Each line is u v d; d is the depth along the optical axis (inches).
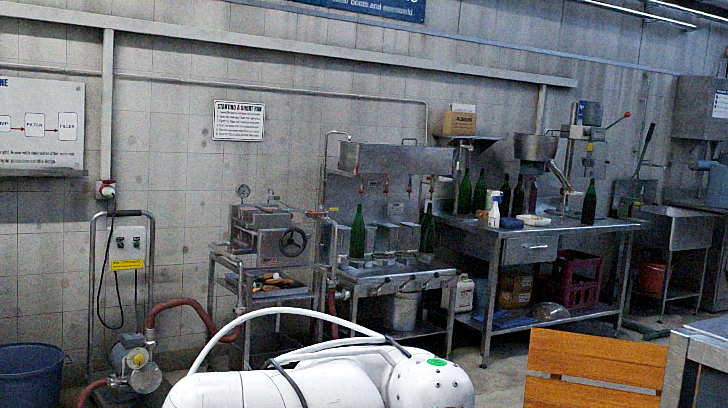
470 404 25.74
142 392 116.96
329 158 159.80
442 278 157.31
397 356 28.06
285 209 143.43
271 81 148.18
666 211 232.62
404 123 170.68
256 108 146.99
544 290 188.57
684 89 233.54
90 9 125.21
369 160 145.23
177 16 134.41
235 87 143.70
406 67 168.21
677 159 242.72
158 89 134.62
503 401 143.97
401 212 167.54
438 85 174.92
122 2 128.17
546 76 194.39
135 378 115.81
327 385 24.41
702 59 241.46
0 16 117.27
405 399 25.63
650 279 216.84
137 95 132.51
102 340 136.37
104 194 127.64
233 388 23.51
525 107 194.38
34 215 125.49
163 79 134.86
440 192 181.25
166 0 132.71
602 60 210.10
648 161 232.85
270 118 149.48
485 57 182.56
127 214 127.12
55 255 128.70
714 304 227.12
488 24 181.26
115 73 128.91
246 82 144.92
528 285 186.00
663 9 223.78
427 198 179.00
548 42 195.42
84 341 134.39
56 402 118.07
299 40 150.40
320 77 154.92
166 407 23.27
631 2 213.79
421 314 180.32
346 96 159.69
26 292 126.85
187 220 142.44
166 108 136.13
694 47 237.44
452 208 182.94
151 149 135.76
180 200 140.87
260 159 149.71
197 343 148.28
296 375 24.65
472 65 177.82
